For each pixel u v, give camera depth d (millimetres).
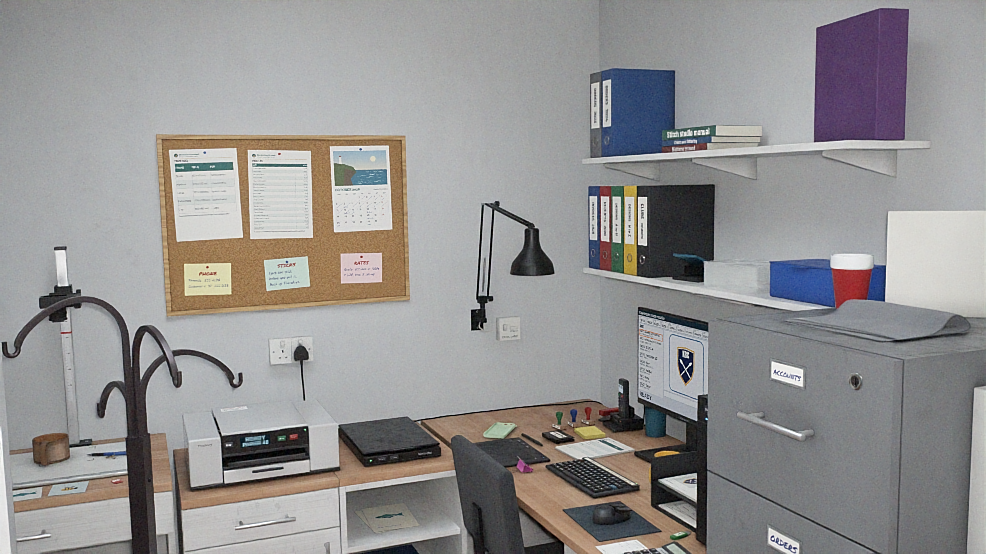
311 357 3021
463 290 3250
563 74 3321
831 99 2078
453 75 3156
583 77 3354
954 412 1386
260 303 2962
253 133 2912
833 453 1458
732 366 1695
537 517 2280
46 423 2757
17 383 2715
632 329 3260
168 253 2835
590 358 3484
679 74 2890
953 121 1939
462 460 2518
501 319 3281
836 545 1464
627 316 3288
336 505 2572
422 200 3157
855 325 1597
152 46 2770
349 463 2710
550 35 3285
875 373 1364
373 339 3136
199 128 2846
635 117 2866
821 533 1495
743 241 2634
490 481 2317
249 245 2930
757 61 2529
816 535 1507
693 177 2850
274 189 2943
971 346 1425
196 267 2872
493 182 3254
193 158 2836
